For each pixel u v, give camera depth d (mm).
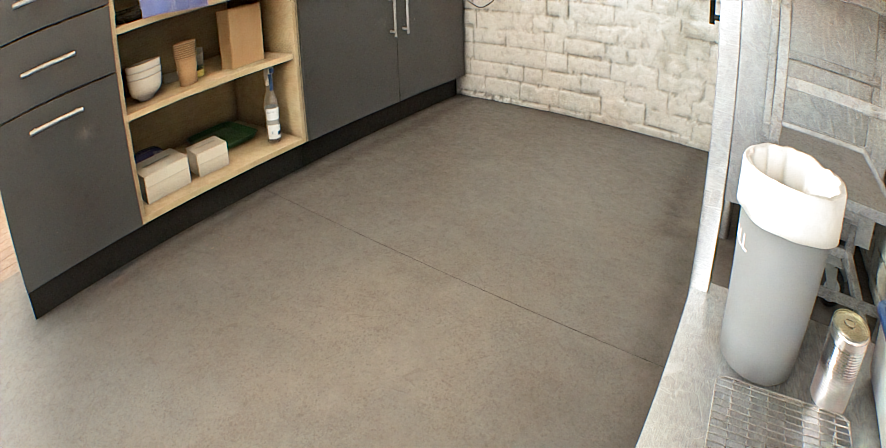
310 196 1845
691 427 568
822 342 643
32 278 1121
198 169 1728
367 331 1180
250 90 2206
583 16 2313
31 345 1084
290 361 1094
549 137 2260
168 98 1485
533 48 2559
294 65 1916
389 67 2337
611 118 2380
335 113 2114
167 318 1226
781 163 617
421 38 2488
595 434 878
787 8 654
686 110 2095
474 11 2728
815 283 528
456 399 987
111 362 1061
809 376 590
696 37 1965
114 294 1322
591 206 1664
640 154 2056
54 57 1082
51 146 1127
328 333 1177
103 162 1294
